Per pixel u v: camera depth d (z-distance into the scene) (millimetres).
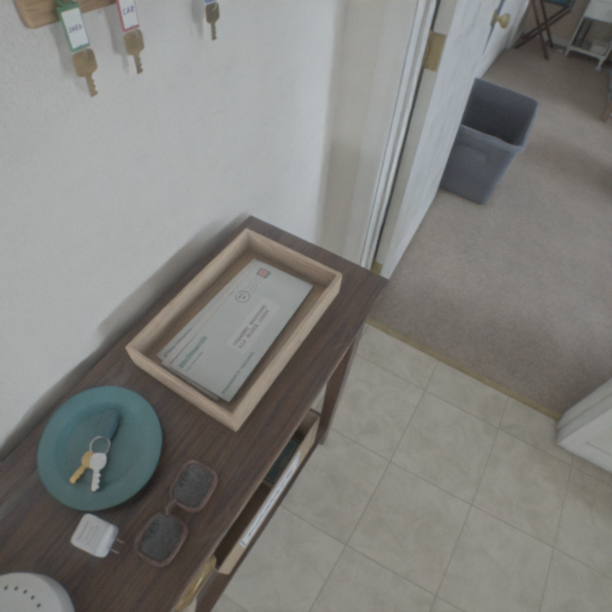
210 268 653
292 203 1004
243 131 685
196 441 525
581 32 4095
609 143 2844
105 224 510
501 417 1425
